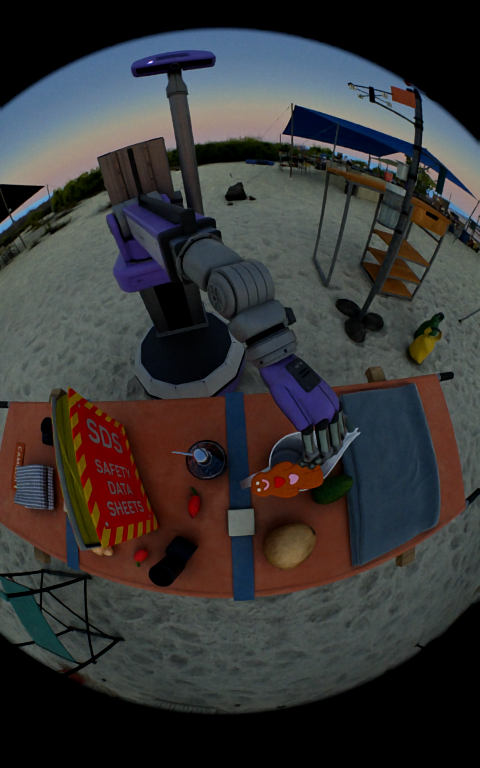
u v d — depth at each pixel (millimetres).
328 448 221
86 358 1427
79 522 234
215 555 389
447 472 379
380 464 440
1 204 3115
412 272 1378
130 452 531
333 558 345
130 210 381
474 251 3420
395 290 1503
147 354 1065
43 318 1820
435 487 343
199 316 1067
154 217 321
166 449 543
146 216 332
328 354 1272
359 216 2799
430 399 522
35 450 546
